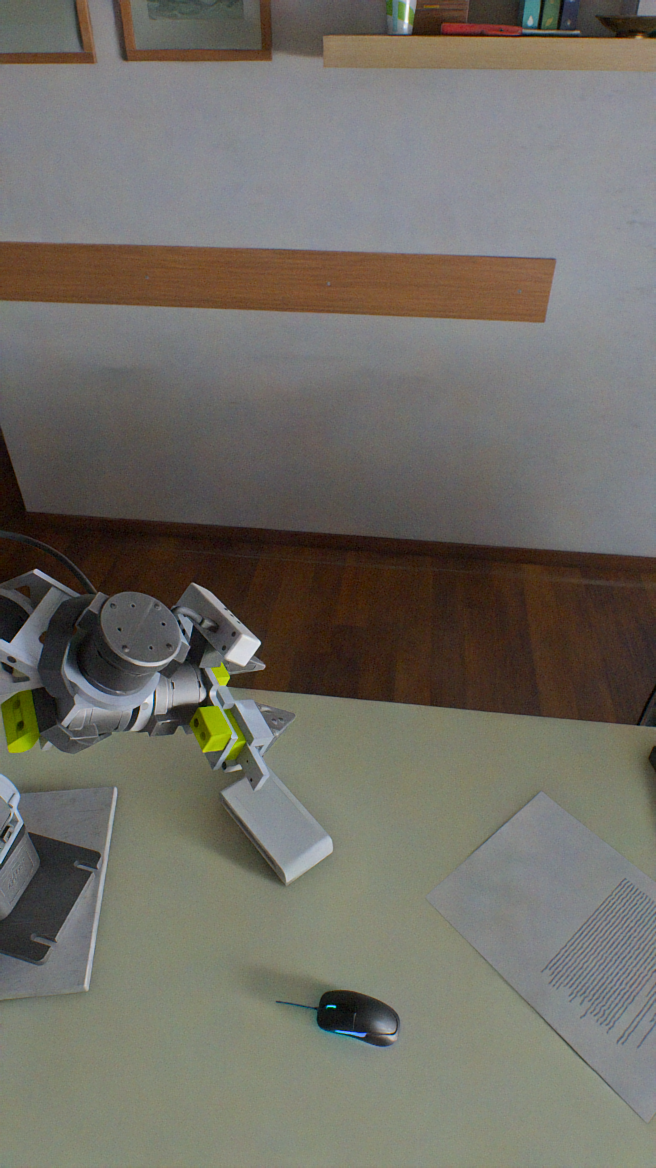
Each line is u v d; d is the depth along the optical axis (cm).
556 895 80.5
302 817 85.0
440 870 82.9
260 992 72.5
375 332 197.4
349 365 204.2
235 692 105.5
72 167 181.0
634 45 131.6
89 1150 62.6
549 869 82.9
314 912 79.1
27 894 78.3
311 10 155.1
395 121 166.0
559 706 188.8
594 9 148.8
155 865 83.4
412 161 170.6
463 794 91.0
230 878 82.2
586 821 87.9
